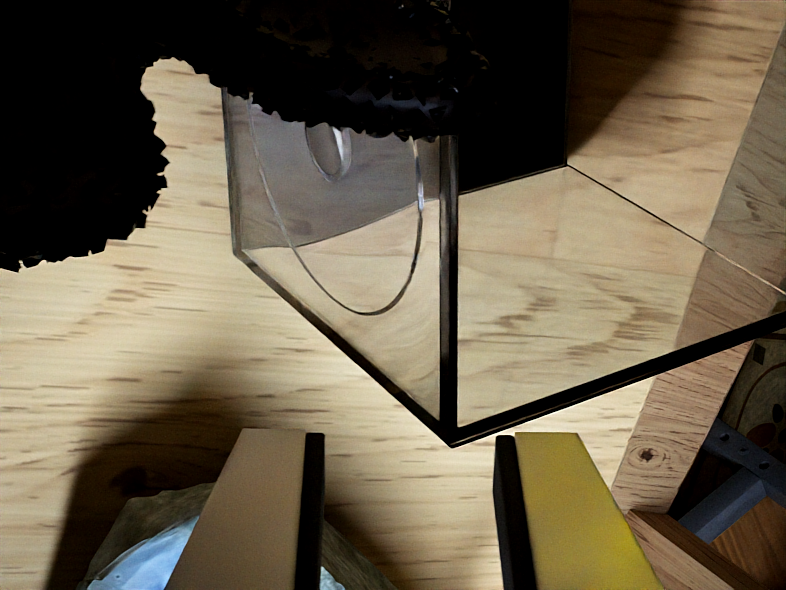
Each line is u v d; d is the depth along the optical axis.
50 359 0.291
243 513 0.151
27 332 0.286
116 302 0.293
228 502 0.153
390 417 0.341
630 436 0.385
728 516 1.260
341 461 0.339
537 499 0.154
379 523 0.353
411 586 0.367
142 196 0.121
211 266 0.301
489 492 0.367
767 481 1.259
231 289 0.306
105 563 0.271
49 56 0.132
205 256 0.299
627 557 0.145
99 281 0.290
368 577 0.326
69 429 0.300
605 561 0.145
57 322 0.289
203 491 0.278
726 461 1.307
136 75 0.130
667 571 0.845
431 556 0.366
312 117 0.137
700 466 1.633
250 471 0.158
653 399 0.842
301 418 0.328
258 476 0.157
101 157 0.124
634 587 0.141
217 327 0.308
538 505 0.153
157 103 0.281
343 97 0.134
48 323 0.288
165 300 0.299
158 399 0.307
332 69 0.134
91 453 0.305
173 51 0.143
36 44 0.132
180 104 0.283
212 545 0.146
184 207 0.293
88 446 0.303
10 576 0.307
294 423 0.328
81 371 0.296
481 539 0.372
